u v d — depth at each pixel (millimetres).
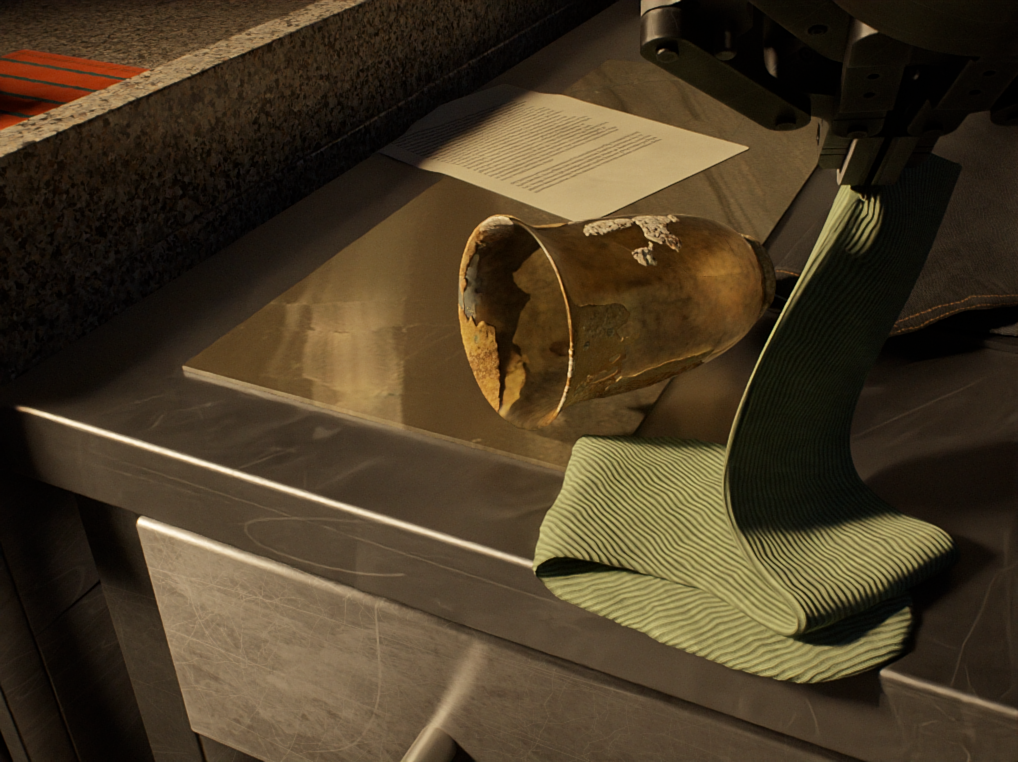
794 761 353
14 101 790
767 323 488
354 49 702
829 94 270
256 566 433
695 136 681
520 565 362
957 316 475
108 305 558
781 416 355
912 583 338
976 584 345
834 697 329
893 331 450
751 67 253
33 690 568
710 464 396
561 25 979
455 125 719
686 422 425
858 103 251
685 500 375
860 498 374
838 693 327
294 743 487
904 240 333
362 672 436
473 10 830
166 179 576
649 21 238
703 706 365
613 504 368
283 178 665
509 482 396
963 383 442
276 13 987
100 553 507
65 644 582
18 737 568
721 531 362
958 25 179
